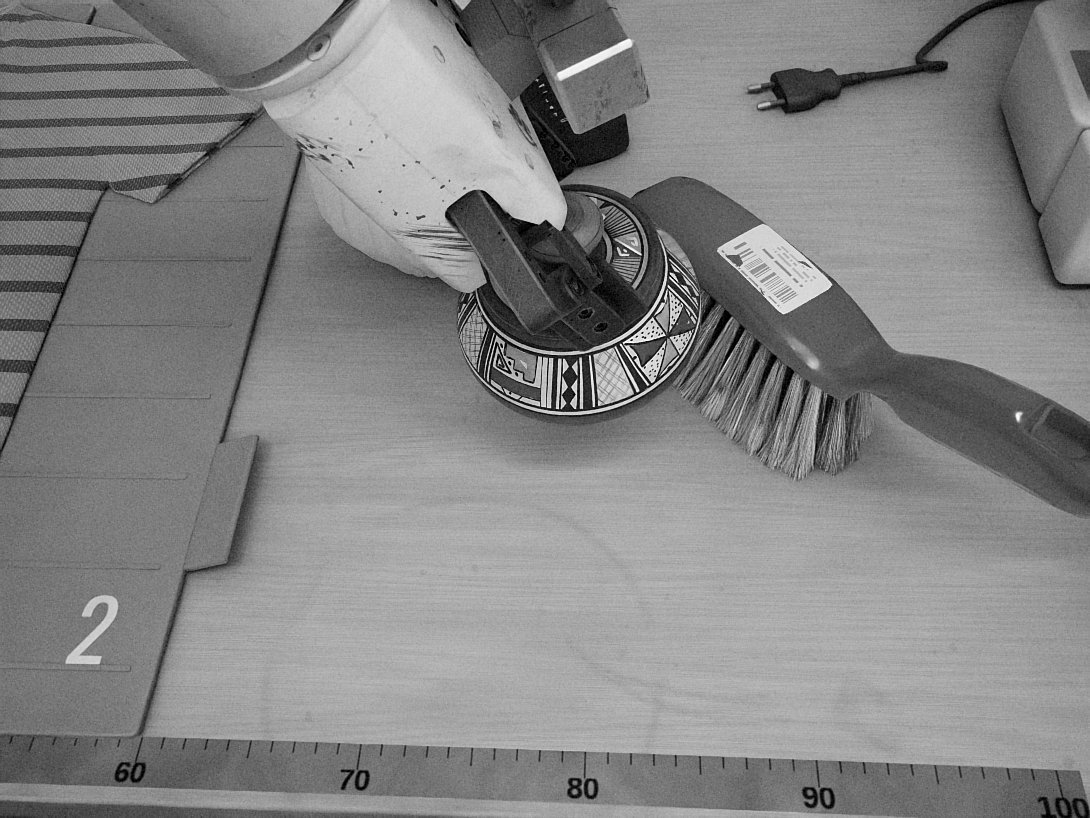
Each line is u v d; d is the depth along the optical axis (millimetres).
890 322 582
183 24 255
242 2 249
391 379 575
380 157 286
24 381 577
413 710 465
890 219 629
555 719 459
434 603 495
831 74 690
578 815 436
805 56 724
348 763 452
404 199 299
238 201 657
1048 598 482
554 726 458
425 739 457
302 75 271
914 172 651
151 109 708
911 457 530
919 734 448
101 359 586
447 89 281
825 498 518
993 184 642
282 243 641
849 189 645
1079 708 452
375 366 581
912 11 748
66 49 752
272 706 469
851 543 503
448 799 442
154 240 640
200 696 473
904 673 464
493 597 495
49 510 529
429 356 583
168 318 602
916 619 479
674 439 543
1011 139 665
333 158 284
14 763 459
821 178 652
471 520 520
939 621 478
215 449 546
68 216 651
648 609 488
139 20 262
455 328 594
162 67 735
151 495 531
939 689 459
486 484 532
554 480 532
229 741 460
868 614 481
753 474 528
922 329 578
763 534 508
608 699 464
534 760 449
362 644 484
